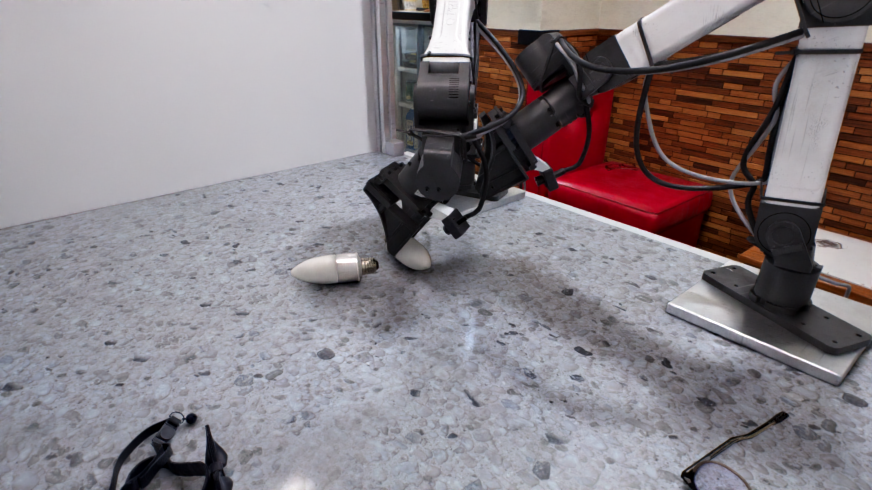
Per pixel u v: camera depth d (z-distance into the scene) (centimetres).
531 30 212.9
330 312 70.2
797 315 65.2
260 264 82.7
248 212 102.5
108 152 101.8
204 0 103.4
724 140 205.6
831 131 56.8
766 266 66.1
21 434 50.5
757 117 194.5
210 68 108.5
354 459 48.0
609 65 66.1
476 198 105.5
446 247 88.5
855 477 46.3
